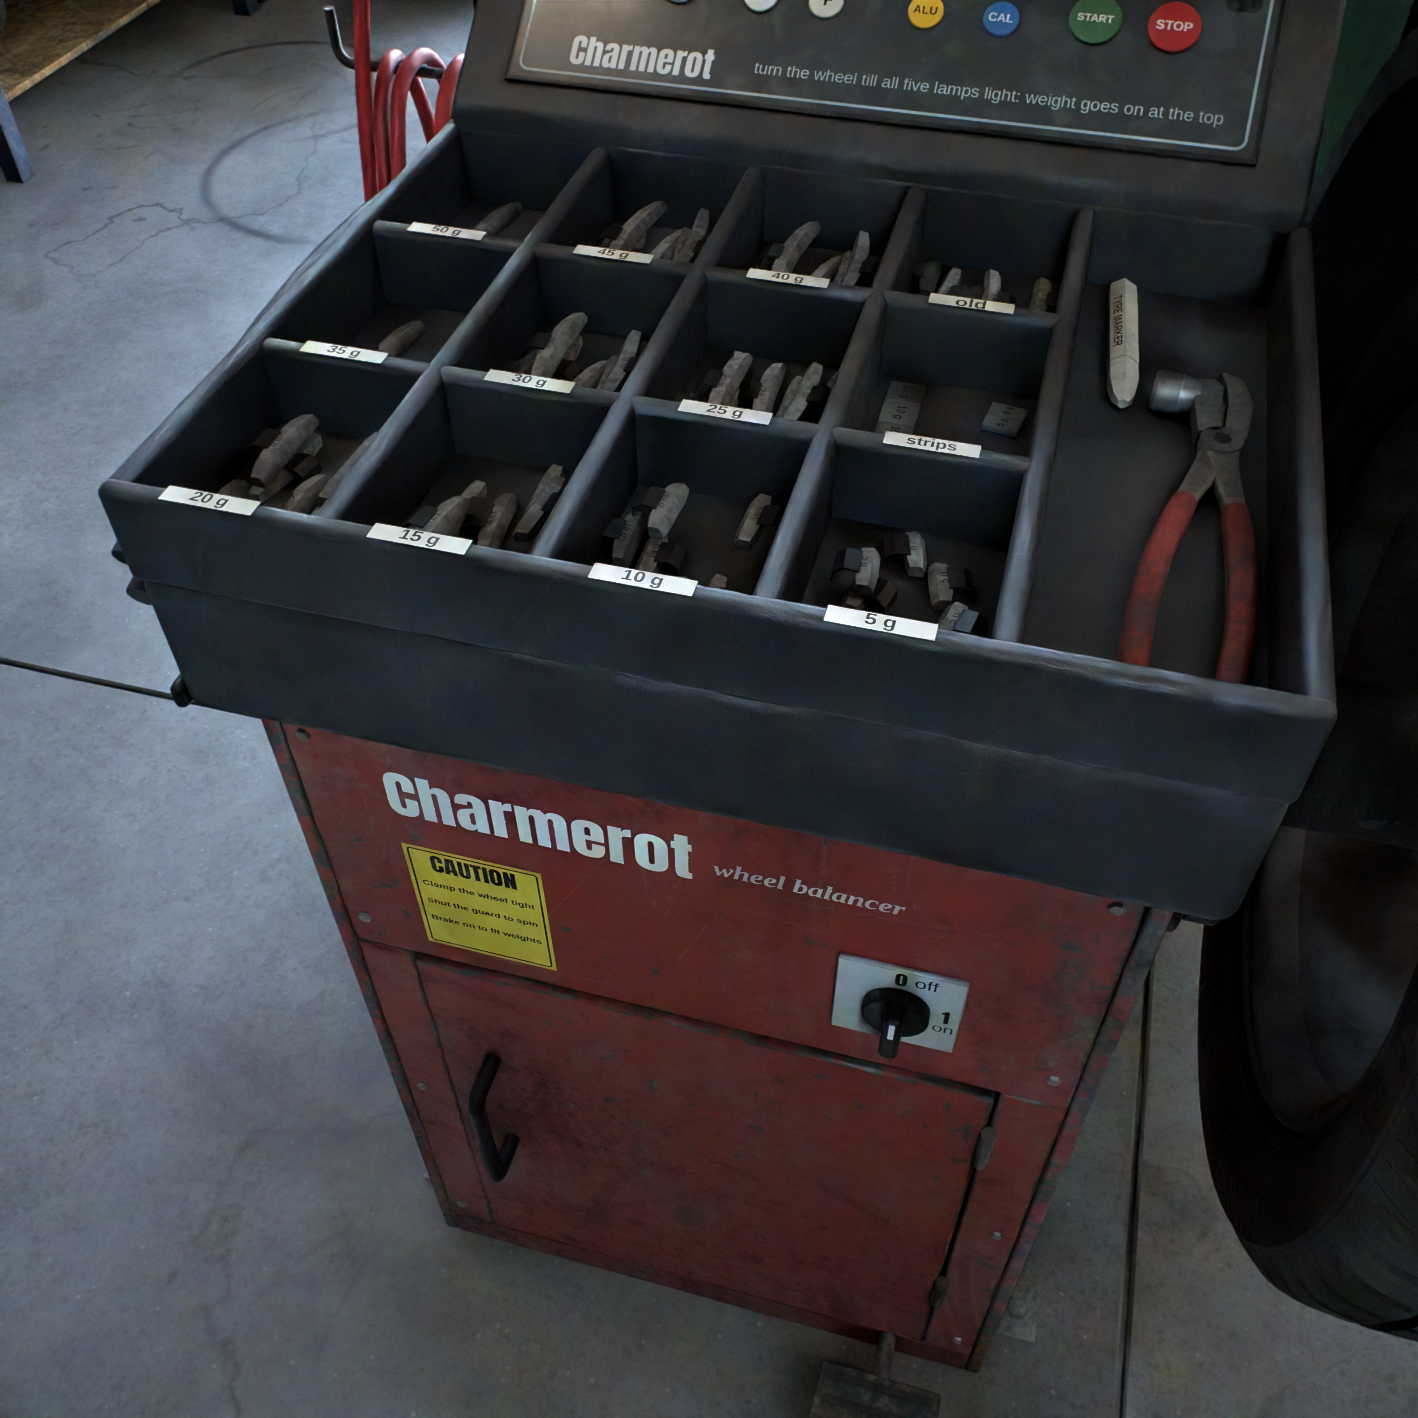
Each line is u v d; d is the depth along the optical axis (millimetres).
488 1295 1196
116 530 604
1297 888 973
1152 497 666
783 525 578
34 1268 1212
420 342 761
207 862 1521
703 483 661
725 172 816
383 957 880
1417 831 770
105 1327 1177
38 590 1834
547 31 827
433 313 782
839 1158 903
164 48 3110
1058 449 693
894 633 527
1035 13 779
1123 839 574
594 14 823
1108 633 599
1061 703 527
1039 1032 740
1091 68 770
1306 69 753
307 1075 1342
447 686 621
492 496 666
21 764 1620
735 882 715
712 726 592
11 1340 1170
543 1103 965
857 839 621
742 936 750
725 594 542
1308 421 625
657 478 667
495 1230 1188
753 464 645
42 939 1451
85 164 2707
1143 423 708
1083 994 704
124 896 1489
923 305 704
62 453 2046
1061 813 572
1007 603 544
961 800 583
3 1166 1277
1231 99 755
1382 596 946
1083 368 744
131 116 2860
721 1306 1190
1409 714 765
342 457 687
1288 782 525
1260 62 755
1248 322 776
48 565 1869
